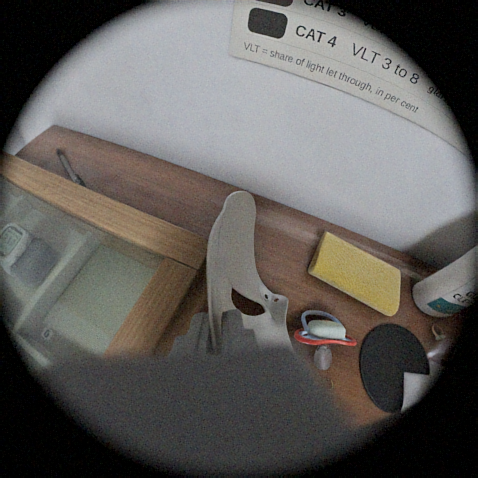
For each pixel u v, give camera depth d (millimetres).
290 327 227
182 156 334
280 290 249
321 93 198
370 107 189
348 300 251
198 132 289
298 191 301
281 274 260
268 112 233
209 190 323
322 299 248
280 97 216
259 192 331
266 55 188
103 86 281
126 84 267
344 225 316
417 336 233
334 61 171
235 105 241
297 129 236
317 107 209
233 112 249
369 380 201
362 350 217
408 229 274
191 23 186
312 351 216
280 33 169
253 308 234
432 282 233
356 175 249
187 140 306
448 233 249
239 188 332
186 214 293
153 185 316
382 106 182
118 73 257
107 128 346
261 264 265
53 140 353
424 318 247
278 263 268
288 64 188
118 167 329
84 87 292
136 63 239
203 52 206
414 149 199
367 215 286
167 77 241
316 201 302
